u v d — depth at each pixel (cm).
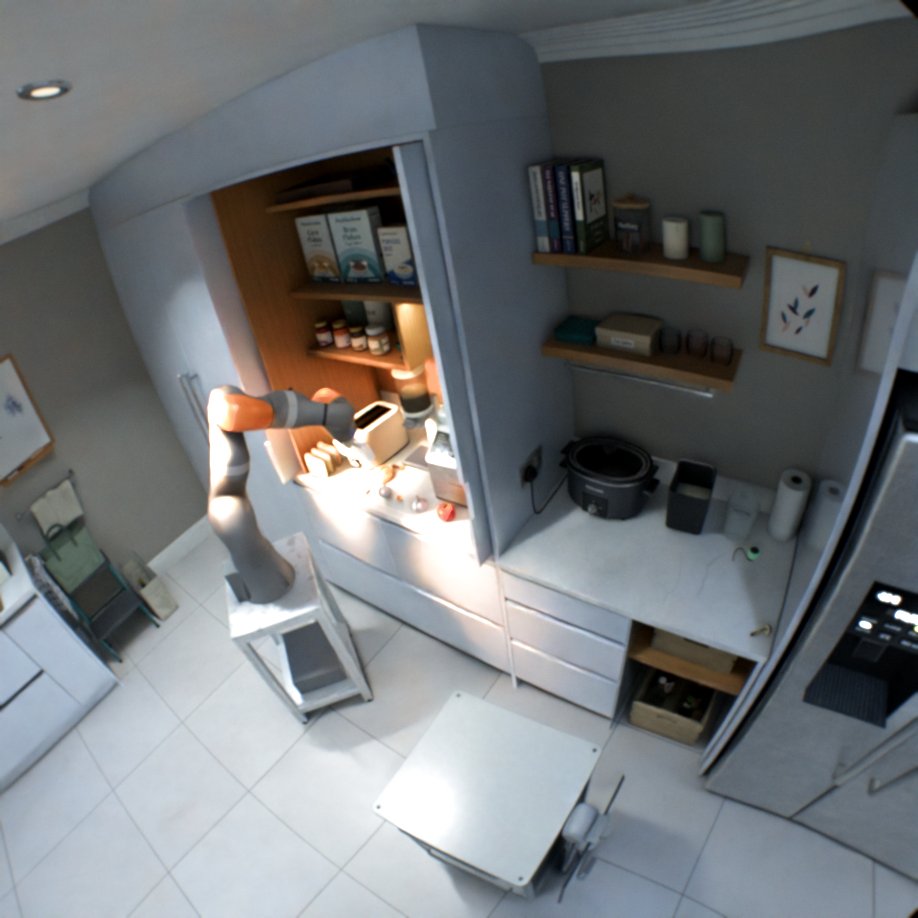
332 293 183.6
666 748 189.2
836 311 113.2
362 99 103.0
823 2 77.1
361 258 178.4
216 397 160.3
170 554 330.7
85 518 273.3
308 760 212.7
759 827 148.3
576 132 131.4
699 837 152.8
